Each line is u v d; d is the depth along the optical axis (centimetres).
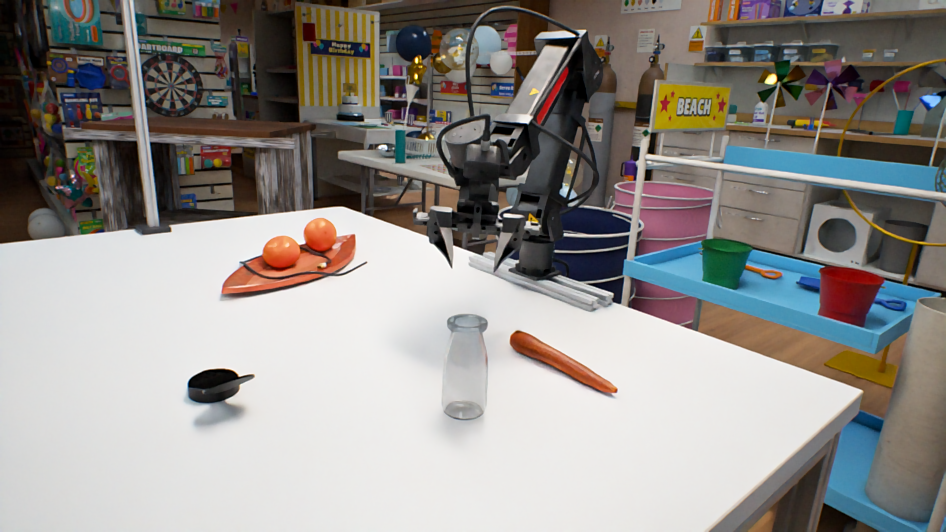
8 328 80.7
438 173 249.5
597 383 69.8
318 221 118.7
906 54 382.5
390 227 145.6
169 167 277.9
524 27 591.9
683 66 467.0
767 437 62.2
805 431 63.6
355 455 56.4
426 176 253.9
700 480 54.8
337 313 90.6
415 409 64.8
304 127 260.5
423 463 55.6
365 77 577.9
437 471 54.6
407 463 55.5
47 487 50.4
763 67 452.1
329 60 550.6
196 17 346.5
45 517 47.0
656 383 72.8
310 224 118.3
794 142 387.7
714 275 170.3
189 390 64.6
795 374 76.7
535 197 102.5
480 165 75.3
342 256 115.4
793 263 191.9
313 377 70.8
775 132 394.5
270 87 622.2
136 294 94.9
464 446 58.5
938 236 336.1
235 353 76.1
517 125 89.1
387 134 472.9
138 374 69.9
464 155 75.8
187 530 46.3
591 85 101.0
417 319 89.5
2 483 50.7
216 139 226.8
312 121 532.3
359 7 827.5
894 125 375.0
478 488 52.5
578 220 261.5
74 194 329.0
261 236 132.5
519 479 53.9
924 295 165.8
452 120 754.3
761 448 60.2
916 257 360.0
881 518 138.5
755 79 458.1
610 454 58.2
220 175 388.3
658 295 254.5
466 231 81.0
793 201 393.8
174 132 227.4
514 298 100.1
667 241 247.7
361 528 47.2
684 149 449.0
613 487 53.4
